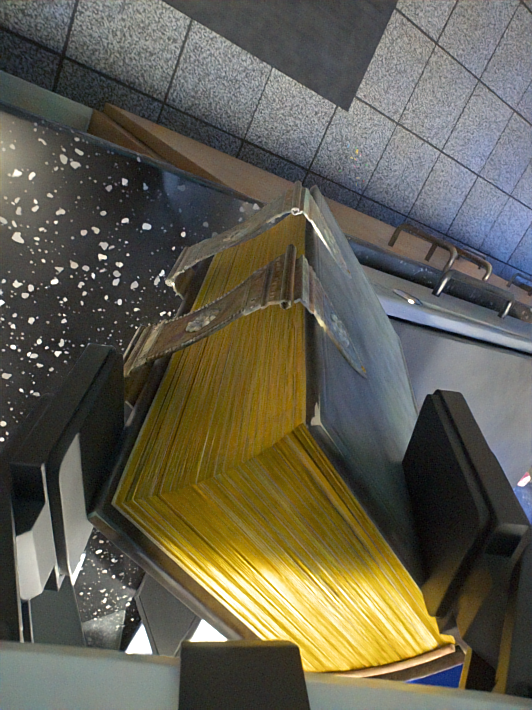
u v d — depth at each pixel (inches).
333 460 3.38
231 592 4.62
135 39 37.41
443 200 61.64
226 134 44.51
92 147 11.65
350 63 46.46
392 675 5.06
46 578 3.41
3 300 12.47
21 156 11.05
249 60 42.14
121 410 4.64
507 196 66.99
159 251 13.82
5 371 13.45
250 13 40.20
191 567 4.45
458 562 3.49
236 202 14.17
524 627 2.68
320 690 2.03
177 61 39.63
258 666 2.05
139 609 20.59
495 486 3.45
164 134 30.50
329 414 3.41
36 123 10.88
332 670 5.27
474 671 3.30
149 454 4.42
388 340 7.80
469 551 3.39
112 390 4.23
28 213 11.72
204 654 2.07
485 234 68.87
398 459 4.87
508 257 74.18
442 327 15.14
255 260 7.25
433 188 59.80
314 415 3.28
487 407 18.99
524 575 2.97
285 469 3.67
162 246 13.78
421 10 47.24
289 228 7.34
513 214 69.56
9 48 34.14
